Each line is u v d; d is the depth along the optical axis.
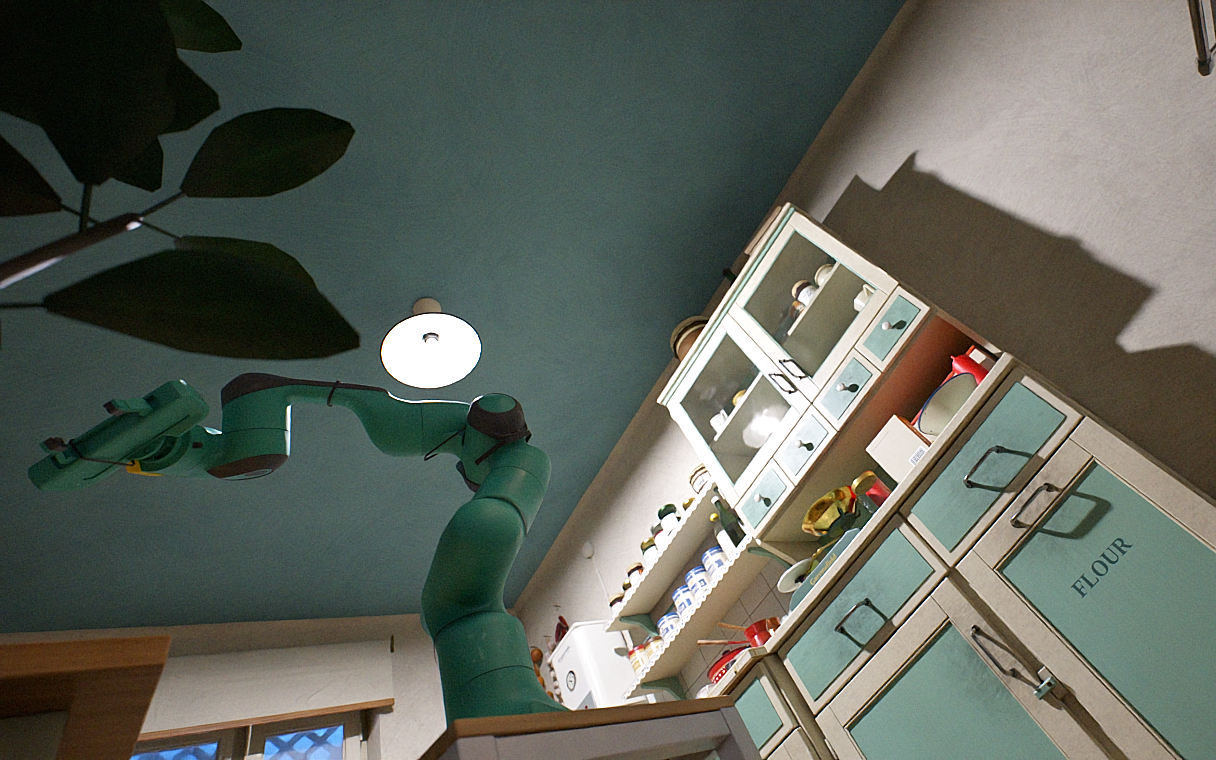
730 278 2.642
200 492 1.888
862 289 1.991
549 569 3.036
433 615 0.743
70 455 0.669
